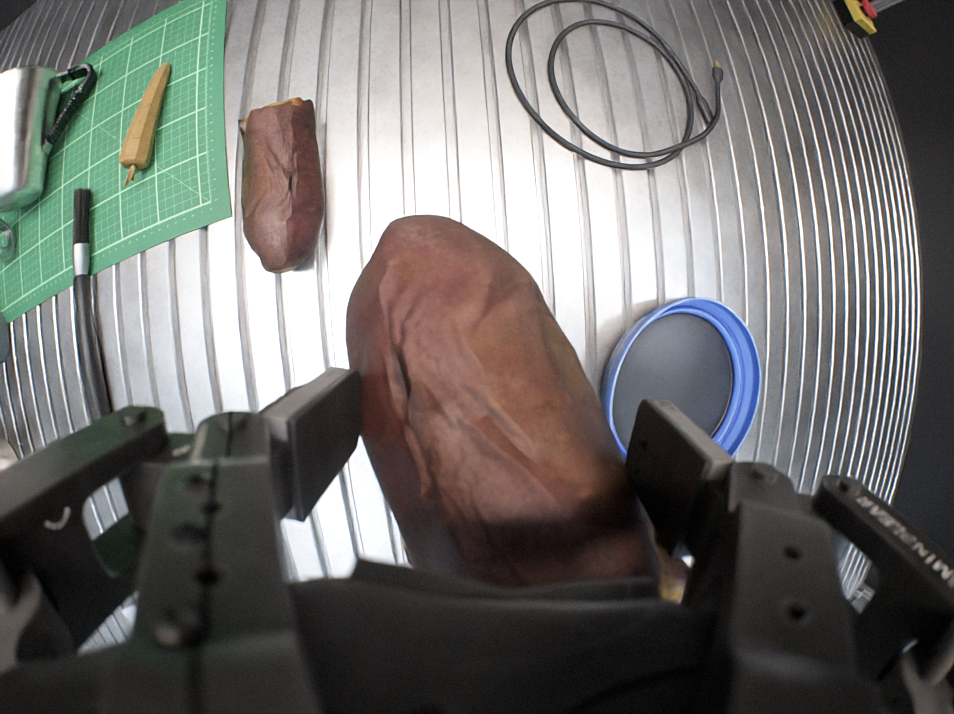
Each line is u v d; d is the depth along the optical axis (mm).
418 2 285
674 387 351
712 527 56
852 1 274
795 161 346
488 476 79
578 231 329
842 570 465
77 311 263
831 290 379
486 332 92
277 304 311
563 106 309
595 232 331
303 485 69
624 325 357
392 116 300
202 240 299
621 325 344
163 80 251
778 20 320
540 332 99
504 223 328
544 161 319
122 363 299
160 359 302
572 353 108
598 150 322
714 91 334
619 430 354
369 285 105
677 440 73
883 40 304
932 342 399
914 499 415
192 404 311
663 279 345
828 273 370
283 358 319
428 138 306
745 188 342
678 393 353
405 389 90
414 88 298
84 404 295
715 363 357
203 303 303
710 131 314
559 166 320
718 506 56
